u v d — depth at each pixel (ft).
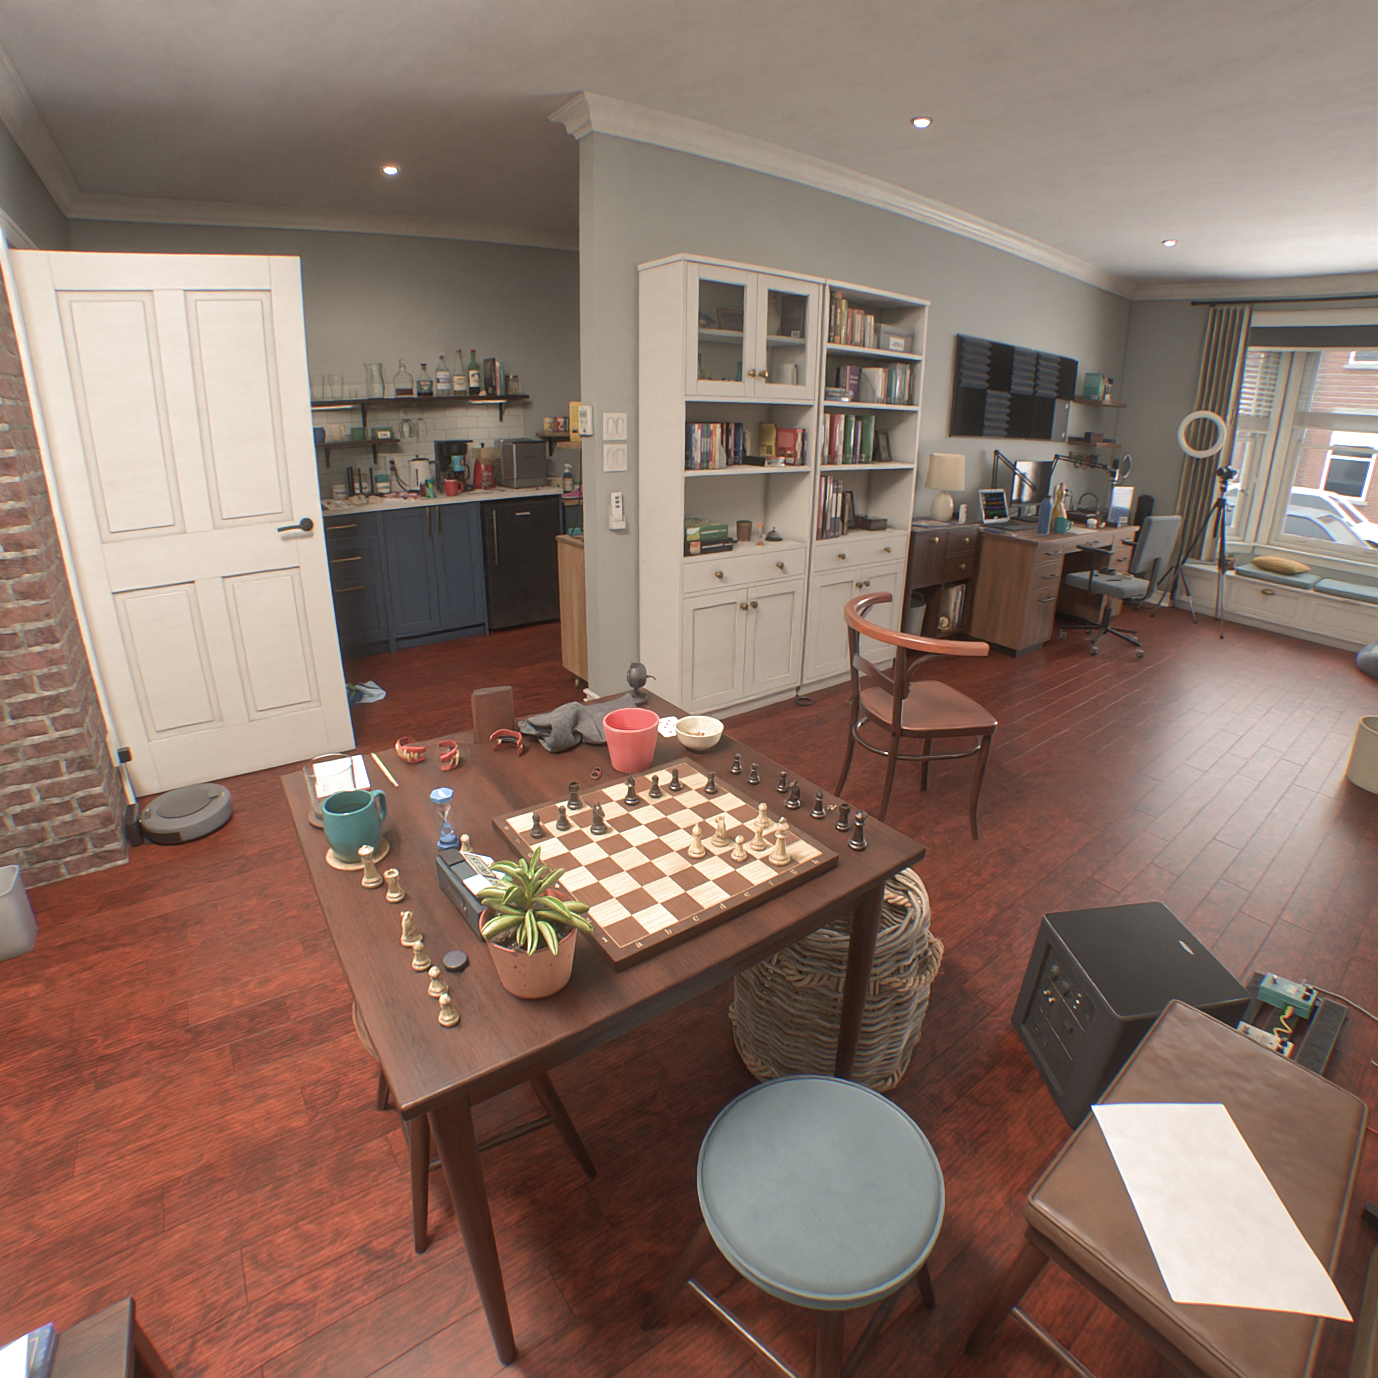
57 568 6.626
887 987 4.447
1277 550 17.207
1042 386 15.501
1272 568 16.353
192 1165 4.060
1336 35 5.532
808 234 10.681
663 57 6.902
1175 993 4.194
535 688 12.278
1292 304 14.418
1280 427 16.568
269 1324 3.265
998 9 5.622
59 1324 3.187
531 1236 3.846
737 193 9.732
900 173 10.420
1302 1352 2.135
